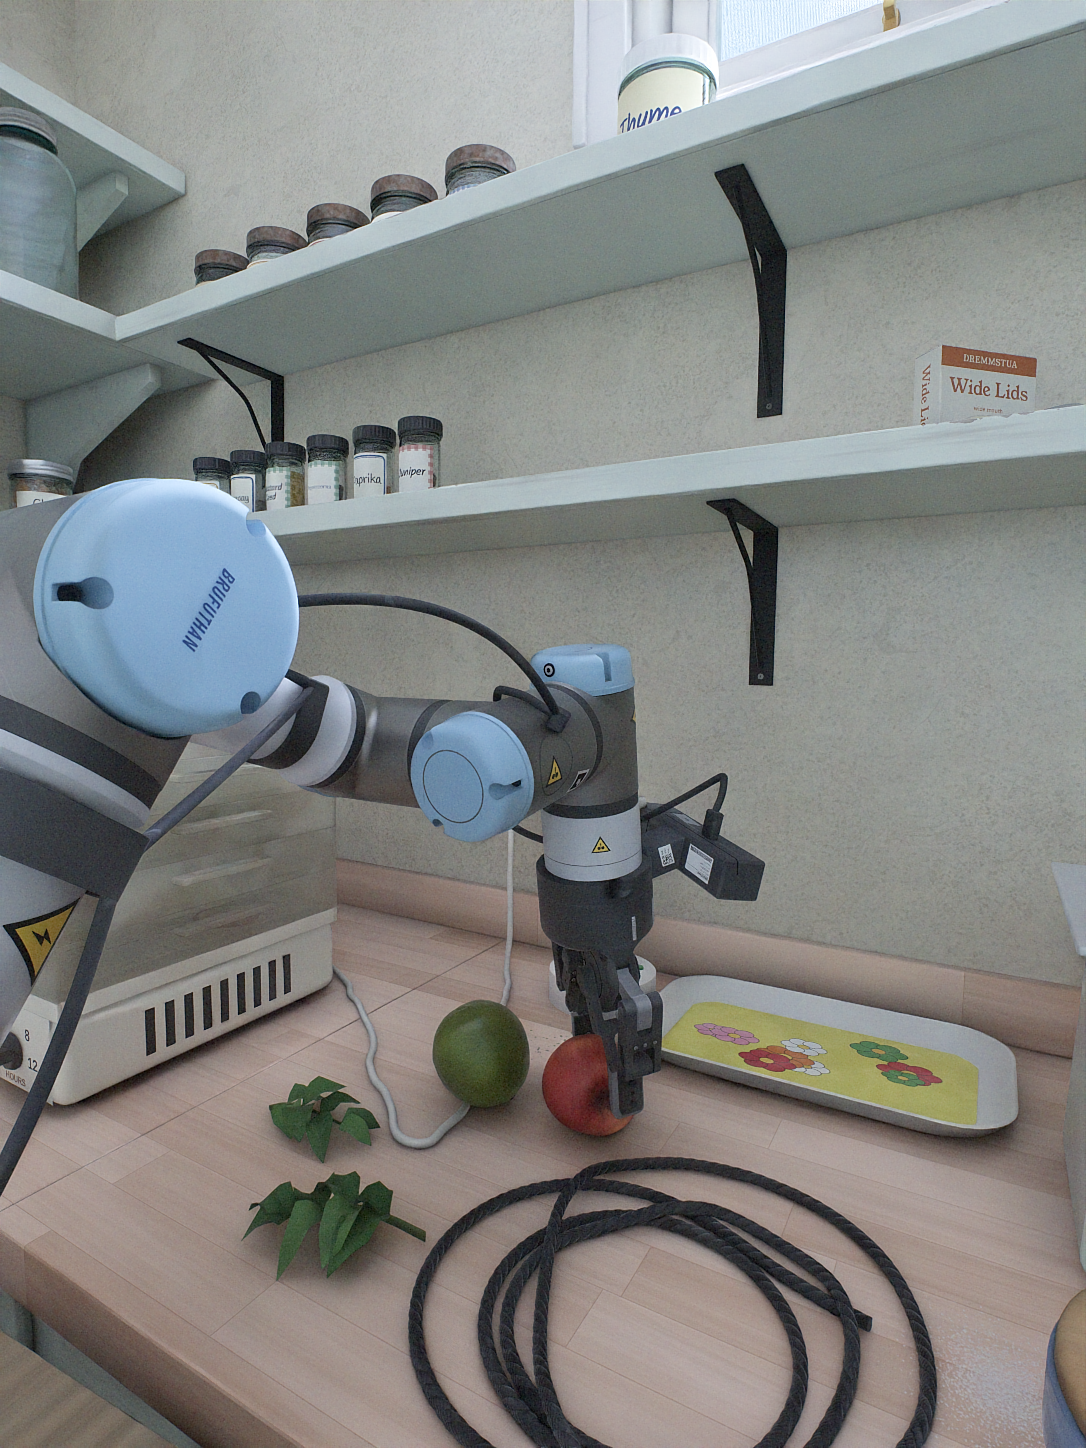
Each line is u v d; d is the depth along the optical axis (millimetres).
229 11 1095
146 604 211
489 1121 559
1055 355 642
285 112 1053
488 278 803
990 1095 589
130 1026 584
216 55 1113
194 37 1134
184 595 220
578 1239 438
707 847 491
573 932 487
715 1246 431
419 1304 387
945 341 681
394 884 1017
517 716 399
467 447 939
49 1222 448
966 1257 430
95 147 1048
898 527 710
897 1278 405
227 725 237
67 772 206
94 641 201
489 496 705
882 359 707
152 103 1190
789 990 746
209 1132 540
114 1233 441
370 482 863
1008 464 518
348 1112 539
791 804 774
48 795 203
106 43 1238
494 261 769
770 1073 623
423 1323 384
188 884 604
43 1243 432
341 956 876
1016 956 684
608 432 846
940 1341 375
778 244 725
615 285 815
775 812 782
